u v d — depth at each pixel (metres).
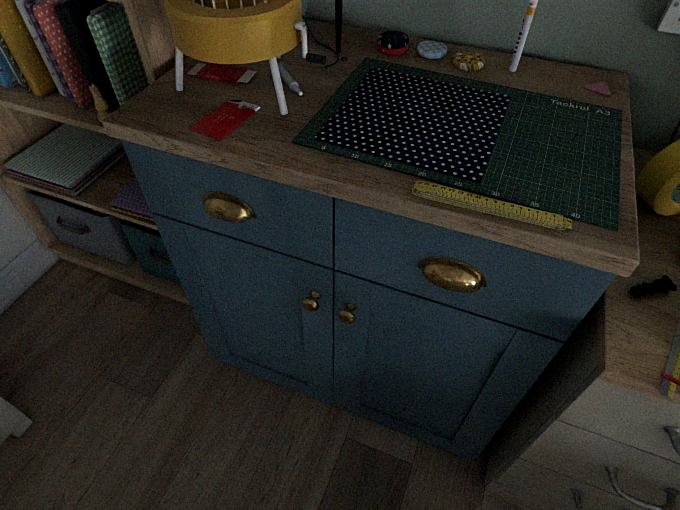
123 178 1.355
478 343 0.779
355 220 0.665
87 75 0.987
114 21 0.889
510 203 0.561
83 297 1.551
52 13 0.905
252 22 0.601
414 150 0.648
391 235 0.658
